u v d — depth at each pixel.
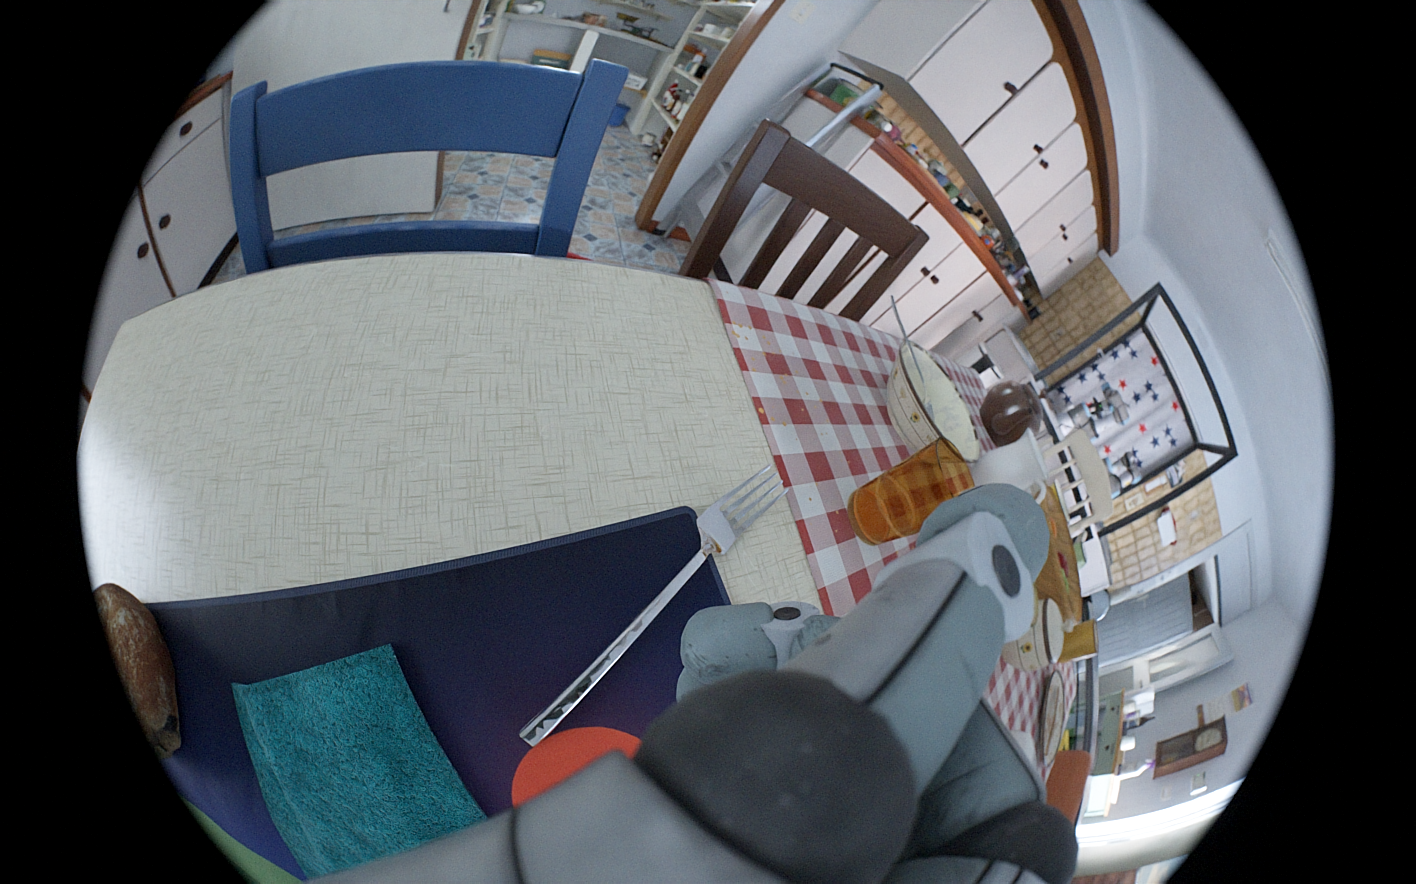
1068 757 0.306
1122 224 1.113
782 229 0.447
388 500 0.132
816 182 0.384
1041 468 0.342
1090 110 0.464
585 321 0.237
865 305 0.612
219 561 0.057
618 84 0.187
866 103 0.814
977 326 2.314
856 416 0.342
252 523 0.079
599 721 0.134
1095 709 0.606
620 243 1.510
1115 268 1.502
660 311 0.277
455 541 0.143
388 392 0.150
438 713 0.101
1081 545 0.606
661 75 1.894
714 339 0.292
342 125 0.100
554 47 1.628
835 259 1.438
